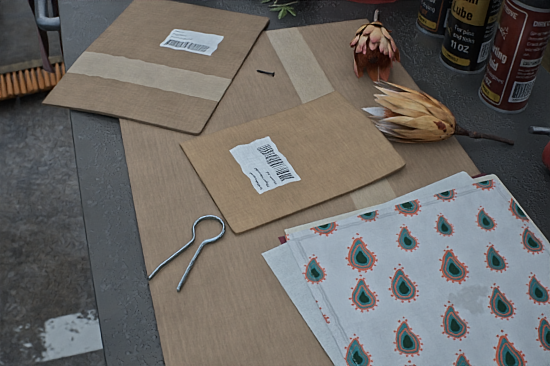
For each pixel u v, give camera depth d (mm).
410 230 635
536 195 686
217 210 655
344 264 603
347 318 560
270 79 819
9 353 1477
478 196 671
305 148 717
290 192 670
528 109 798
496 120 779
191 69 825
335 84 815
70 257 1694
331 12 955
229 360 533
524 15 699
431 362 528
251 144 723
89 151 722
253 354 537
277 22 930
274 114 762
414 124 700
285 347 543
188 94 787
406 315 563
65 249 1713
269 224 643
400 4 980
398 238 627
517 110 789
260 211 650
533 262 607
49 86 2169
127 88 793
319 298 575
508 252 616
